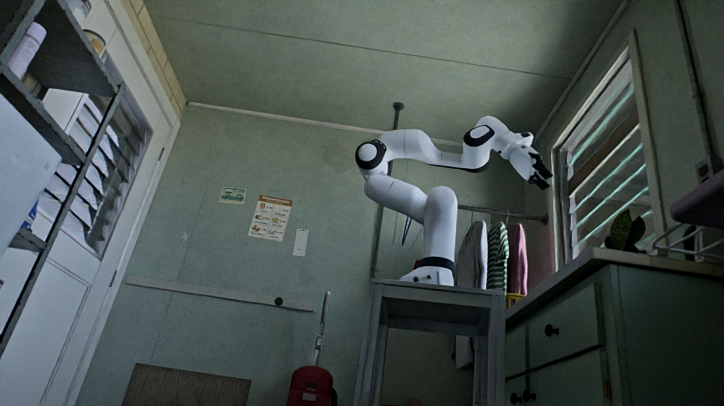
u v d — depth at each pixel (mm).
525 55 2465
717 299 1110
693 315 1089
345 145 3156
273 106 3132
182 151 3051
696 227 1308
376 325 1342
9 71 1279
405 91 2832
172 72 2933
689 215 880
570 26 2270
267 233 2846
